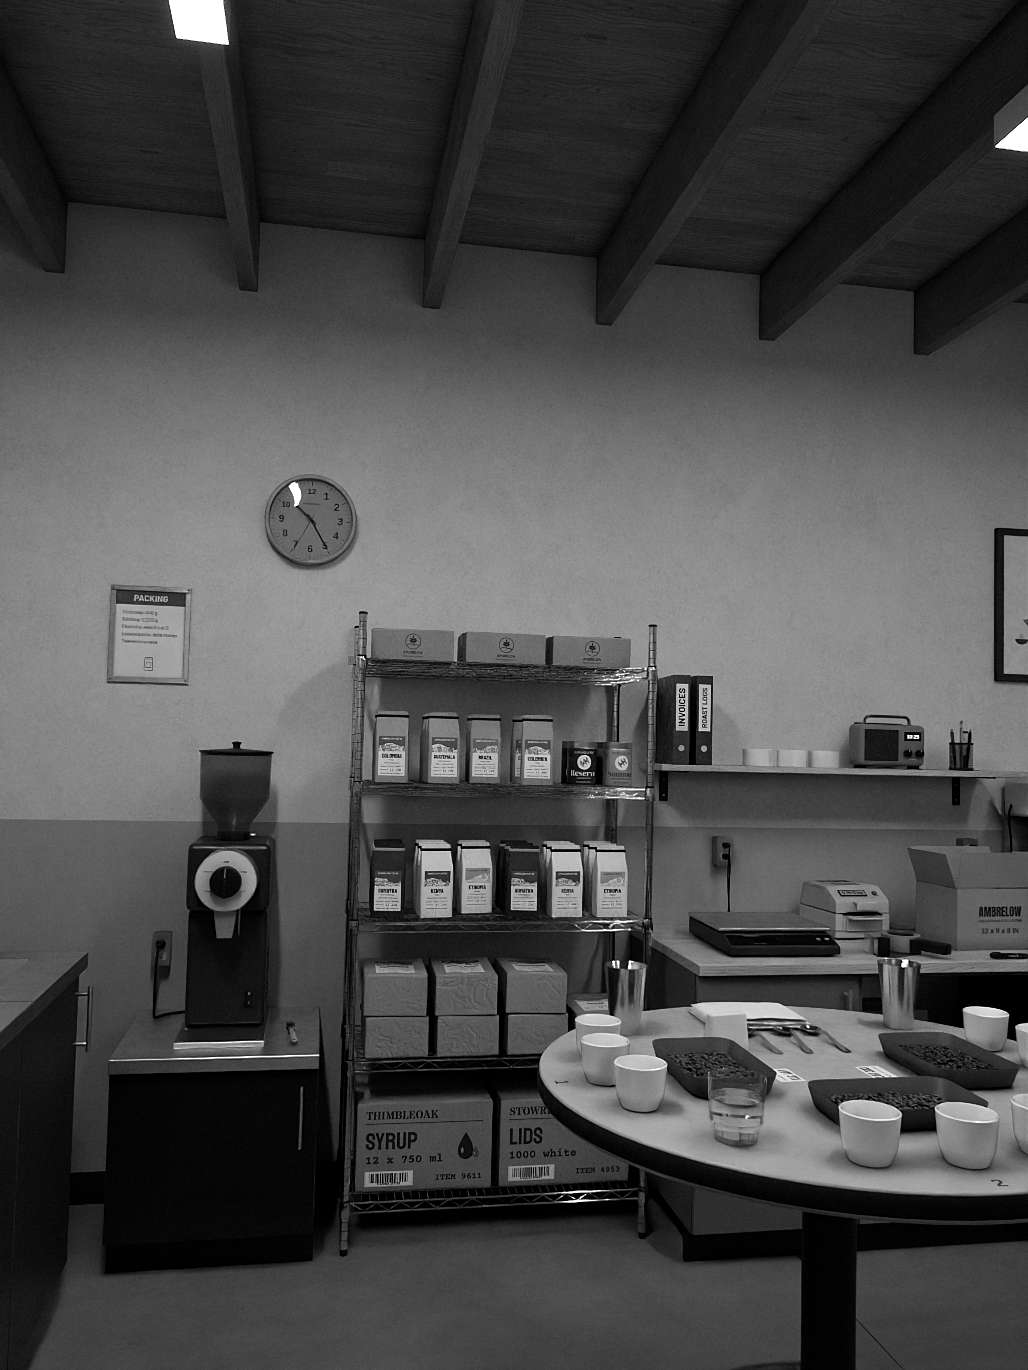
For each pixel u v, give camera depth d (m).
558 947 3.735
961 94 2.722
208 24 2.173
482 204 3.507
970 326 3.794
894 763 3.817
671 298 3.913
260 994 3.264
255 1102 3.017
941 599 4.050
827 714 3.949
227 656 3.582
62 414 3.523
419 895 3.278
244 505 3.613
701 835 3.844
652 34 2.654
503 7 2.214
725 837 3.803
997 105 2.572
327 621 3.645
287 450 3.646
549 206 3.510
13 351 3.505
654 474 3.872
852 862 3.941
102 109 3.027
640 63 2.767
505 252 3.811
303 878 3.594
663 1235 3.310
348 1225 3.136
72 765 3.481
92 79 2.890
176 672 3.545
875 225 3.134
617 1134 1.565
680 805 3.835
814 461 3.984
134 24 2.663
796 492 3.966
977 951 3.429
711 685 3.605
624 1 2.539
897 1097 1.706
